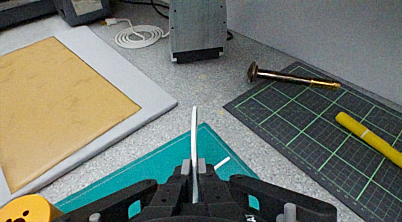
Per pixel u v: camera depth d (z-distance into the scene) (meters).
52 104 0.345
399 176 0.254
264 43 0.506
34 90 0.372
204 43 0.415
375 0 0.310
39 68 0.423
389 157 0.265
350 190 0.244
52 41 0.506
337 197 0.239
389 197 0.236
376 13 0.317
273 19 0.457
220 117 0.336
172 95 0.375
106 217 0.097
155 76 0.417
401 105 0.351
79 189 0.254
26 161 0.268
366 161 0.270
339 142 0.293
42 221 0.185
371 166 0.265
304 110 0.339
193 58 0.445
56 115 0.326
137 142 0.304
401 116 0.325
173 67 0.438
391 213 0.223
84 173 0.270
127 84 0.381
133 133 0.316
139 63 0.451
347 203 0.233
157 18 0.622
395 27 0.308
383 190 0.242
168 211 0.078
